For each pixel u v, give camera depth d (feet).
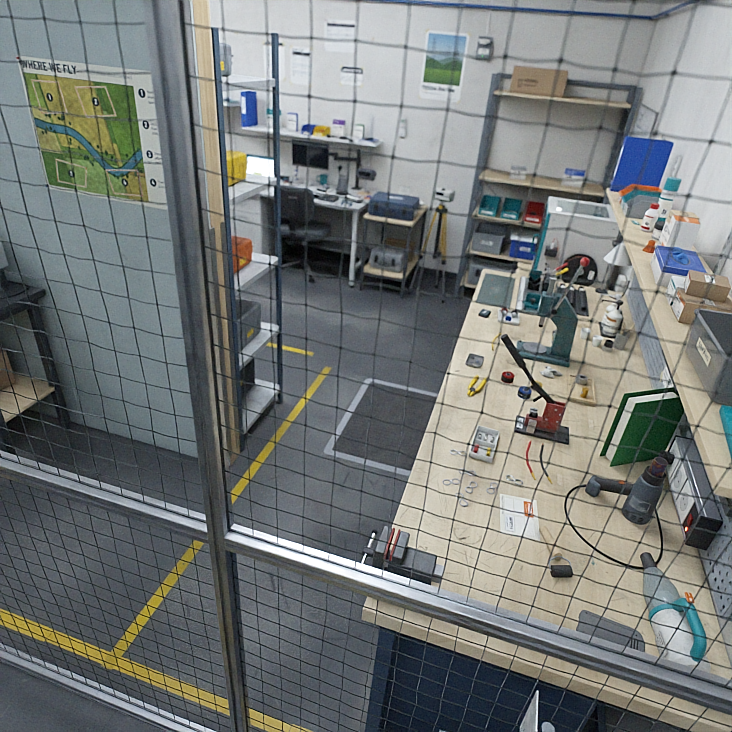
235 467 9.300
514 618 3.173
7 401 8.840
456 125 15.383
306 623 6.927
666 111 9.771
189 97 2.204
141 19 6.006
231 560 3.767
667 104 9.819
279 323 10.028
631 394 5.264
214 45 6.326
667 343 4.040
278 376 10.805
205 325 2.716
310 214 15.279
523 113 14.727
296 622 6.929
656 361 6.756
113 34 6.186
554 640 3.067
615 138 14.244
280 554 3.435
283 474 9.239
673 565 4.492
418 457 5.431
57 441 9.532
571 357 7.489
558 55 13.850
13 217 7.996
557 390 6.720
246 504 8.592
